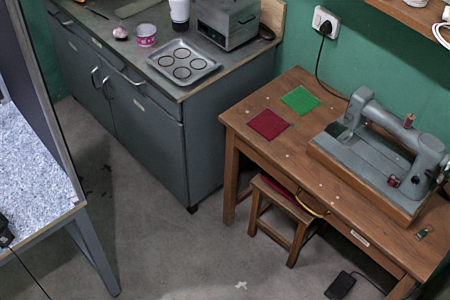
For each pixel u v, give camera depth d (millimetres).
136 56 1736
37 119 1362
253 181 1862
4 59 1327
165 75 1639
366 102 1335
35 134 1559
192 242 2177
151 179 2408
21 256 2090
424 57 1378
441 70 1353
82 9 1948
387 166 1440
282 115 1673
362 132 1532
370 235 1359
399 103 1562
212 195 2352
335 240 2193
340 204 1431
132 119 2101
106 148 2535
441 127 1470
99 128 2630
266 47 1798
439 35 1078
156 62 1712
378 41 1488
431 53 1349
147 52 1752
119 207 2292
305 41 1757
